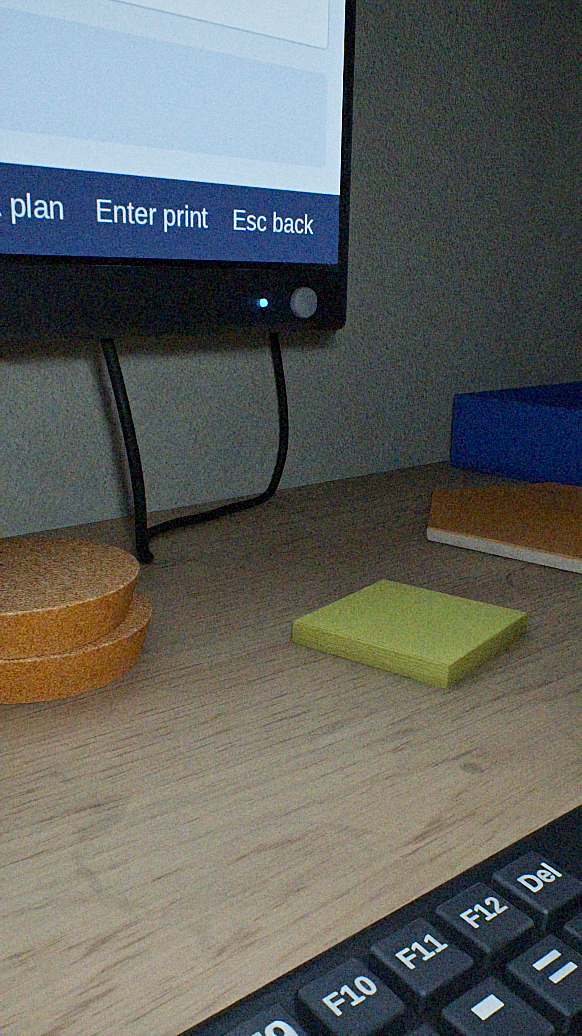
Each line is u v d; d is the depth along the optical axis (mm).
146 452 620
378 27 677
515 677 373
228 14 400
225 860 253
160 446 627
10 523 566
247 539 563
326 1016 167
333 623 400
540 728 331
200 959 216
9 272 361
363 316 727
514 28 774
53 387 566
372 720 334
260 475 691
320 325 473
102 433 595
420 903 204
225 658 387
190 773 297
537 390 852
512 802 283
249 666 379
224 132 410
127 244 390
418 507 649
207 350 636
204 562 516
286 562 518
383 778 296
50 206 365
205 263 418
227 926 227
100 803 279
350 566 513
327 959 187
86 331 388
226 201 418
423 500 670
